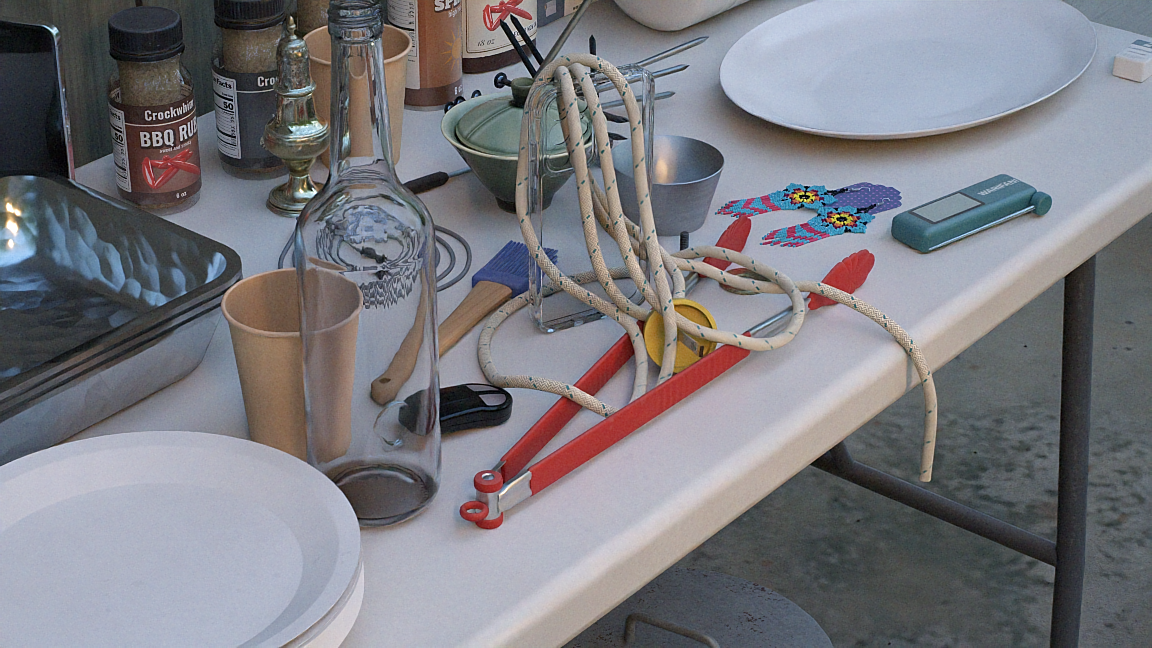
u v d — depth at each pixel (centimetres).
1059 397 283.0
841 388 139.9
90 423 134.0
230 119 162.1
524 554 123.8
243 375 129.8
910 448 272.5
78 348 129.2
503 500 125.6
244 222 158.5
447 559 123.3
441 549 124.1
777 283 145.8
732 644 192.2
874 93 177.2
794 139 171.1
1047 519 259.4
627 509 127.6
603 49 186.3
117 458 124.8
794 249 155.4
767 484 135.3
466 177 165.0
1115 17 345.8
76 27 168.9
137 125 155.6
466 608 119.4
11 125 151.4
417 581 121.5
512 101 157.7
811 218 159.6
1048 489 264.9
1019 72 180.6
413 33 172.3
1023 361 290.8
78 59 170.0
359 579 115.9
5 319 143.0
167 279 142.7
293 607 113.9
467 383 136.8
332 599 112.8
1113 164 167.7
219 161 167.2
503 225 158.3
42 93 149.5
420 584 121.3
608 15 192.9
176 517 121.7
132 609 114.5
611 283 139.0
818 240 156.6
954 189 163.8
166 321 133.4
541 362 141.9
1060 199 162.5
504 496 125.4
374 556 123.5
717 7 187.5
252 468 124.0
